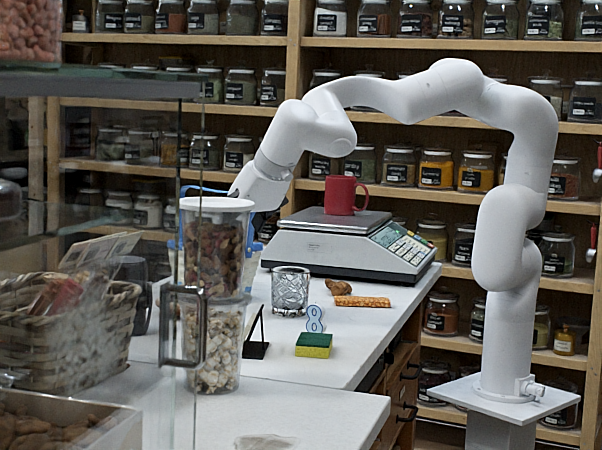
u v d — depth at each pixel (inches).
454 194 123.38
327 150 64.11
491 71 131.23
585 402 118.29
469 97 65.32
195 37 137.06
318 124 62.91
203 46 150.02
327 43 128.51
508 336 69.02
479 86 65.11
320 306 65.36
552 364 120.46
